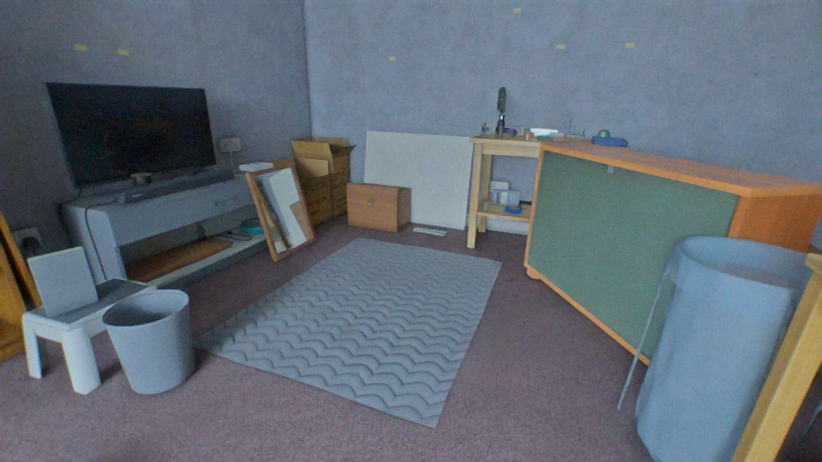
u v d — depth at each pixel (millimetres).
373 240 2632
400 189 2977
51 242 1686
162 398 1233
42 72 1572
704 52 2142
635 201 1393
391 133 3010
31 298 1439
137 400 1223
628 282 1449
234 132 2526
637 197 1383
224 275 2082
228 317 1691
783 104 2085
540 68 2477
